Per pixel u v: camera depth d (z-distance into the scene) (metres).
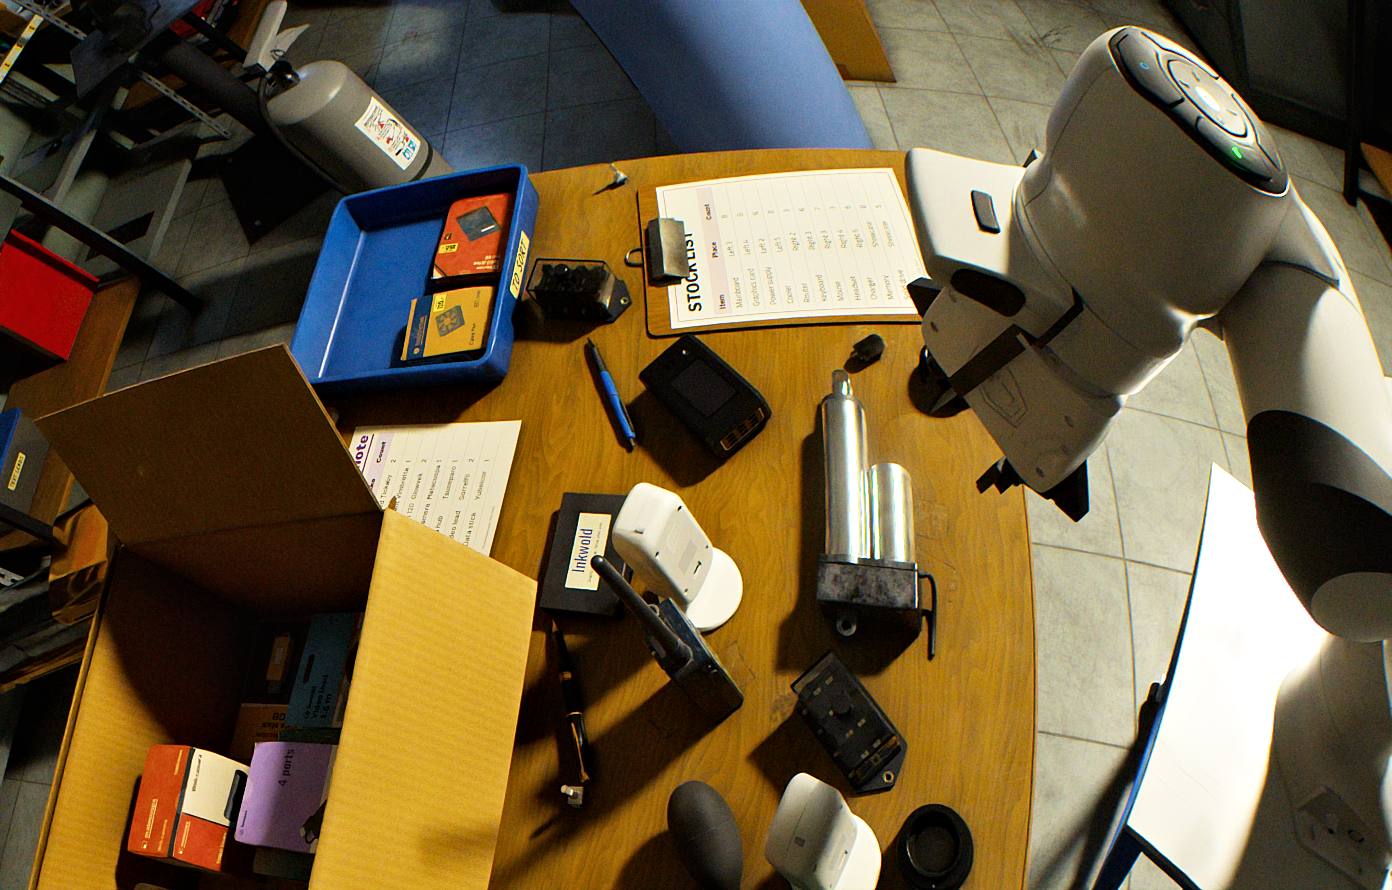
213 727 1.036
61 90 2.655
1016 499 0.537
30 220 2.367
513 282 0.876
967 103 1.015
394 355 1.001
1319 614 0.127
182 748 0.912
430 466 0.948
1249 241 0.075
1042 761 1.036
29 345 2.490
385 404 1.003
